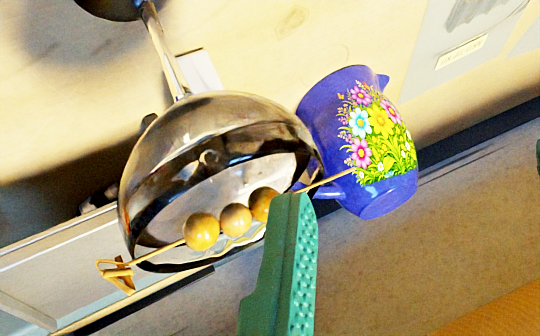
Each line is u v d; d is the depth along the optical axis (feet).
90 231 1.127
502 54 2.042
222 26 1.162
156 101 1.274
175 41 1.133
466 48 1.825
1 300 1.215
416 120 2.205
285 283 0.392
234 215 0.680
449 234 2.419
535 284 1.676
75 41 1.015
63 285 1.369
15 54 0.982
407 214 2.460
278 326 0.365
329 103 1.529
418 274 2.333
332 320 2.236
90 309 1.632
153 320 2.229
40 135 1.192
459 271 2.343
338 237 2.404
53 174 1.335
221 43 1.207
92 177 1.424
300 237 0.434
